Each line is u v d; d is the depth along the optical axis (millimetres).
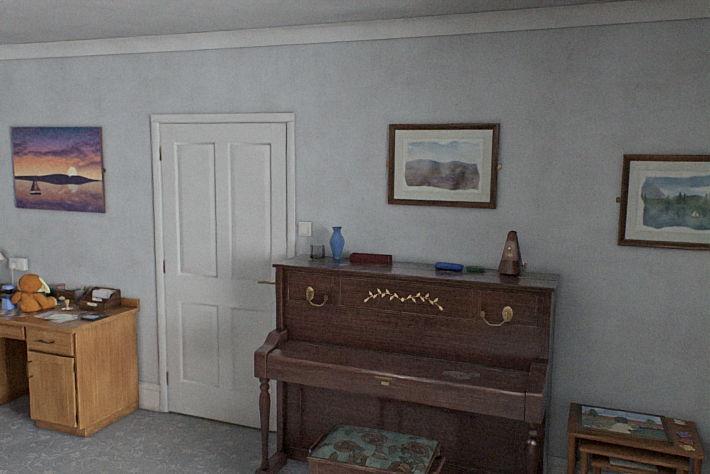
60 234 4587
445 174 3463
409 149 3522
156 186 4197
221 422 4248
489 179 3376
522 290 3028
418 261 3587
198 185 4095
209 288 4157
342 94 3637
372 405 3417
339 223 3744
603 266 3219
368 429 3032
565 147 3218
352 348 3397
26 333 4020
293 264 3465
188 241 4179
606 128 3136
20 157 4605
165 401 4396
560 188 3251
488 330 3115
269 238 3952
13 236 4764
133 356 4380
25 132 4557
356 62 3582
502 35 3267
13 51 4499
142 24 3648
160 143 4163
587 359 3305
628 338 3217
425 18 3331
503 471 3185
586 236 3232
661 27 2995
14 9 3324
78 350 3914
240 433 4086
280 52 3752
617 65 3084
